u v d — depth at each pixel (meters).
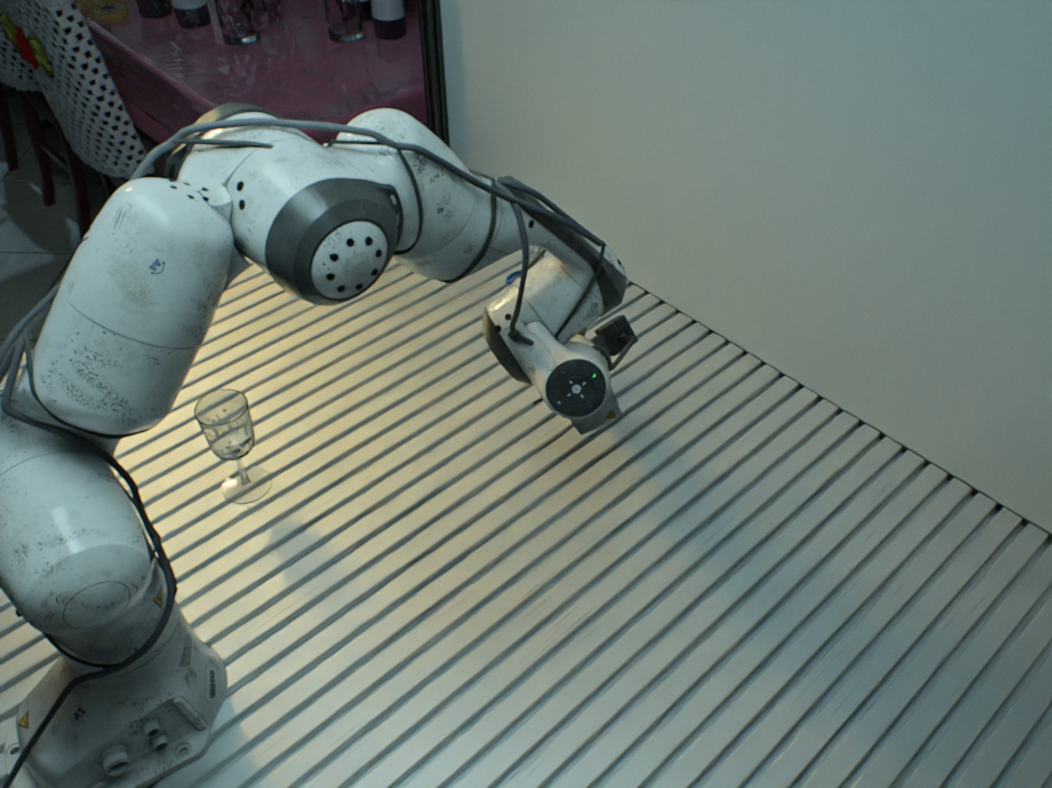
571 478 1.241
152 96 2.174
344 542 1.150
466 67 1.612
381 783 0.931
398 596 1.093
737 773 0.940
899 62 1.018
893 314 1.184
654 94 1.311
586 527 1.184
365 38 2.205
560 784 0.931
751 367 1.395
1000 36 0.928
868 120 1.080
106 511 0.713
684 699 1.012
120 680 0.869
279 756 0.952
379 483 1.223
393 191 0.724
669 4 1.216
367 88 2.006
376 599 1.089
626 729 0.974
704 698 1.000
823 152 1.146
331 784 0.930
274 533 1.160
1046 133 0.939
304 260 0.669
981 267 1.062
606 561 1.131
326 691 1.016
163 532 1.161
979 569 1.134
